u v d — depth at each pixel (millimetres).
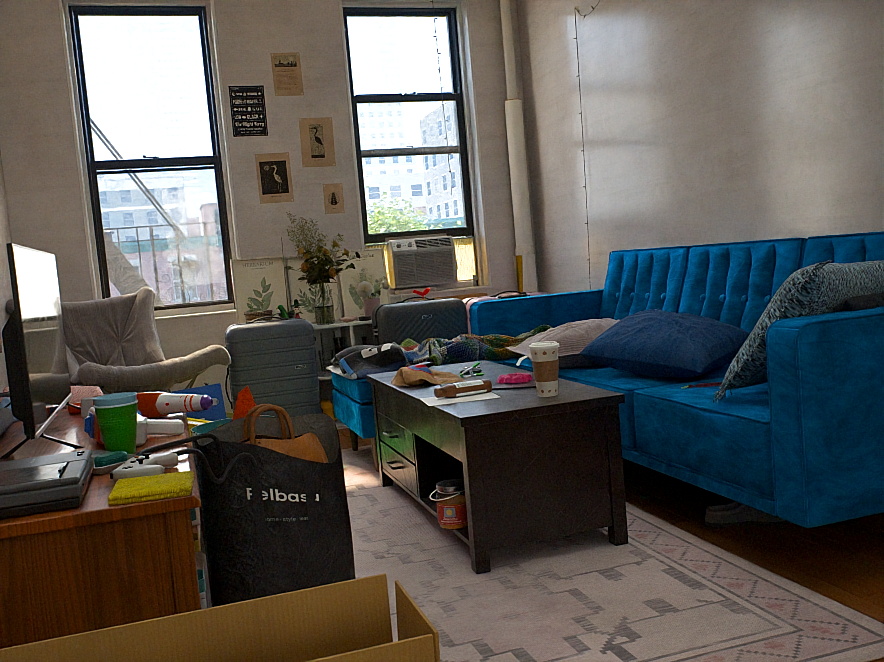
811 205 3210
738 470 2371
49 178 4716
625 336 3089
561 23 4943
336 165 5193
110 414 1954
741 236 3615
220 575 2202
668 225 4124
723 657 1870
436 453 3032
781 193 3357
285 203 5112
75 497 1536
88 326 4512
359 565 2642
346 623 808
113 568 1556
